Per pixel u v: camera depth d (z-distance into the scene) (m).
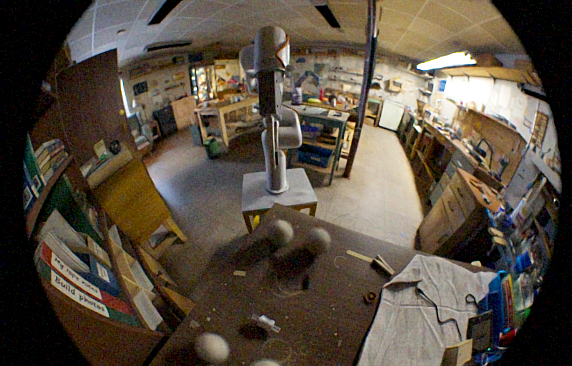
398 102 3.362
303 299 0.294
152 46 1.287
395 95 3.449
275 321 0.250
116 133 0.907
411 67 2.647
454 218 0.672
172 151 2.518
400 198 1.621
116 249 0.344
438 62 1.282
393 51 2.512
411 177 1.993
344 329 0.229
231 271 0.338
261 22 1.866
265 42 0.233
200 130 2.418
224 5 0.980
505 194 0.446
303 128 1.665
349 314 0.257
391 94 3.316
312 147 1.927
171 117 3.073
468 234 0.559
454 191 0.743
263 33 0.226
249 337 0.214
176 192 1.603
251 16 1.531
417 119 2.370
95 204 0.334
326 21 1.750
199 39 2.088
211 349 0.146
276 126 0.352
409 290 0.271
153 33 0.910
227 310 0.258
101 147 0.552
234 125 2.779
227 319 0.240
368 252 0.385
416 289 0.267
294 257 0.382
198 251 1.067
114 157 0.469
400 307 0.241
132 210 0.617
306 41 3.416
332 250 0.397
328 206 1.526
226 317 0.244
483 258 0.507
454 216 0.678
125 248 0.477
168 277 0.679
